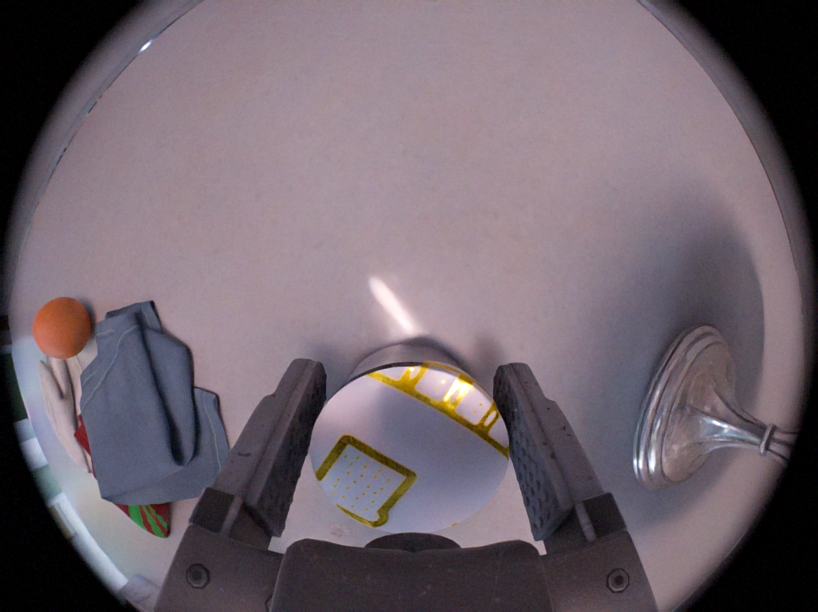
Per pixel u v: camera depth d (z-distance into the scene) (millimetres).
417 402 76
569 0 120
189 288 124
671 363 117
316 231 124
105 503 128
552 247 124
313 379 87
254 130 123
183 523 127
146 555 129
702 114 121
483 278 124
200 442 122
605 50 121
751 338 124
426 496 76
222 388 125
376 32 122
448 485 76
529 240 124
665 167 123
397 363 81
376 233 124
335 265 124
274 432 62
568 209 124
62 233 124
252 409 125
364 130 123
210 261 124
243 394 125
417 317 124
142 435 100
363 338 125
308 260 124
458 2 121
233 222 124
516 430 74
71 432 105
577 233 124
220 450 124
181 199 124
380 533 126
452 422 76
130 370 105
